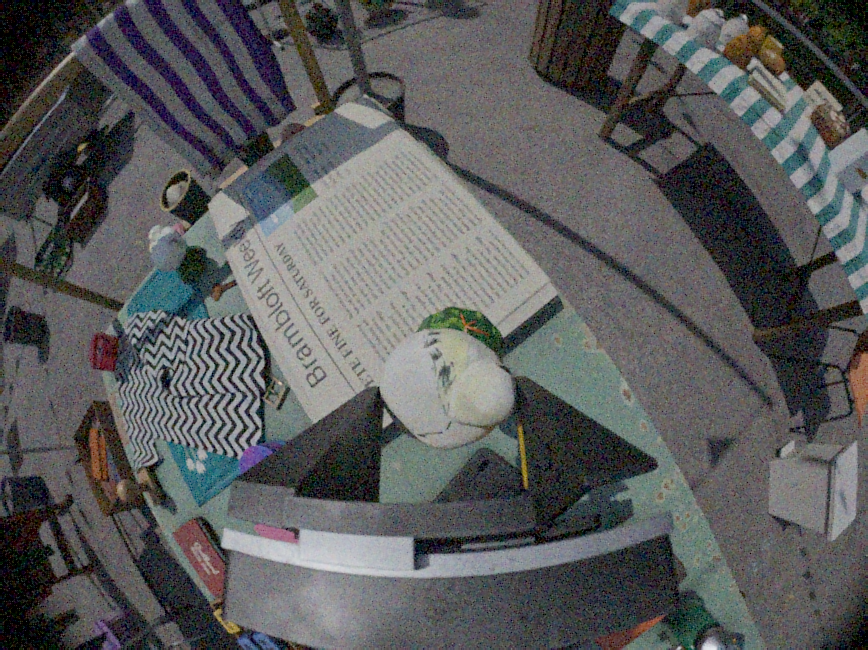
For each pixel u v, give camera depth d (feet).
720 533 3.014
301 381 1.044
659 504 1.001
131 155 4.718
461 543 0.201
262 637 0.786
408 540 0.167
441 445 0.471
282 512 0.177
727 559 2.891
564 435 0.271
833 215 1.437
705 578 0.894
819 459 2.179
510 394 0.416
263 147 1.754
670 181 4.084
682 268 3.796
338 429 0.326
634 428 1.069
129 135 4.944
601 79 4.139
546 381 1.113
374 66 4.662
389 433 1.089
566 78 4.169
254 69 0.944
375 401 0.472
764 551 2.820
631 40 5.019
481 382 0.416
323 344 1.067
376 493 0.410
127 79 0.543
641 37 5.098
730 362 3.522
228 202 1.199
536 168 4.094
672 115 4.426
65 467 3.236
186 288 1.211
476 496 1.010
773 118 1.553
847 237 1.381
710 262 3.814
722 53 1.749
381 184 1.180
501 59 4.645
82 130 3.546
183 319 1.141
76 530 2.945
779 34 6.753
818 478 2.099
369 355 1.058
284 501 0.182
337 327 1.077
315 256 1.129
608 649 0.636
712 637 0.512
